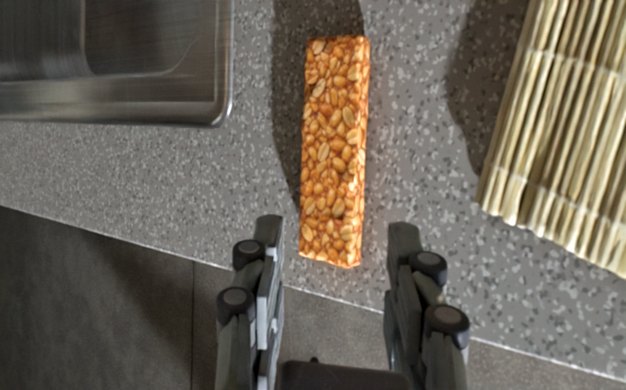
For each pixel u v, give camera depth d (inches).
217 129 18.07
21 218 103.97
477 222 12.40
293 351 59.98
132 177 21.31
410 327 7.97
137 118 20.79
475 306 12.46
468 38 12.48
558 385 42.38
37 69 33.42
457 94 12.67
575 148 10.71
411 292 8.23
